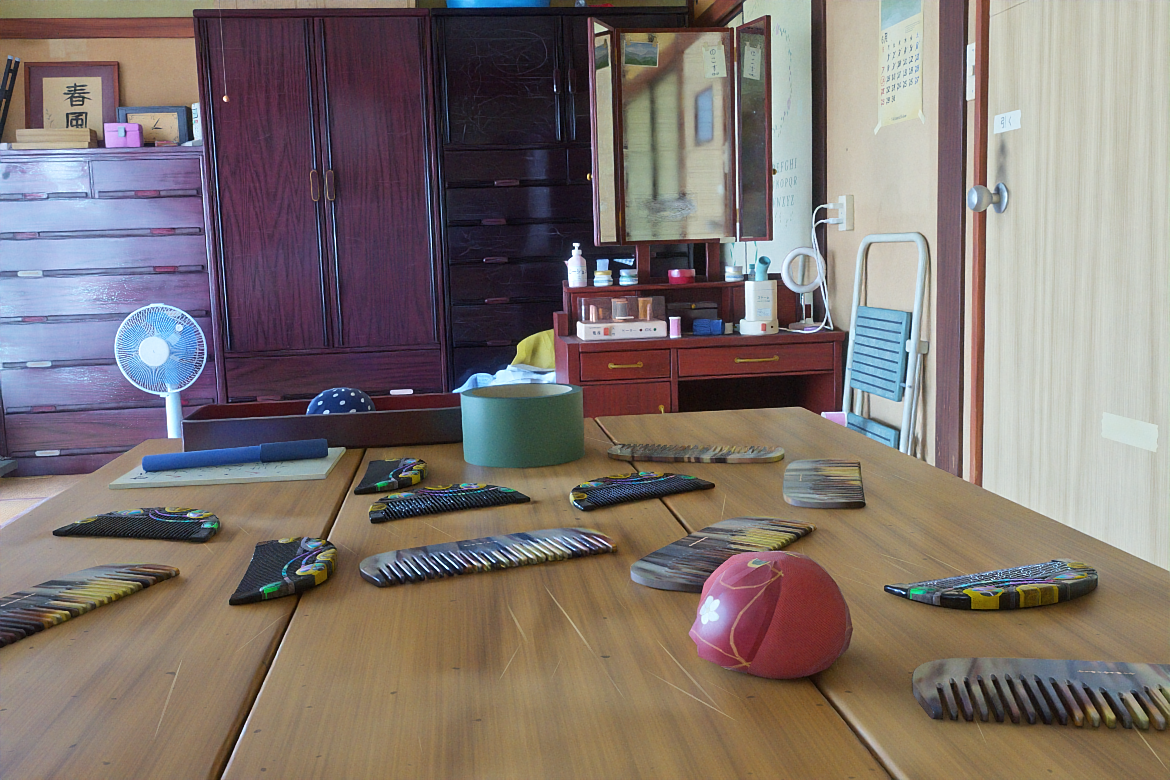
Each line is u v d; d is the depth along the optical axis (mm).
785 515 621
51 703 388
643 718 361
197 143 4417
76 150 4299
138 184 4355
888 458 772
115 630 463
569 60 4339
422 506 656
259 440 865
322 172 4301
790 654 376
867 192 2923
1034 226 2099
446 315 4411
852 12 2969
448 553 553
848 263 3089
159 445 925
